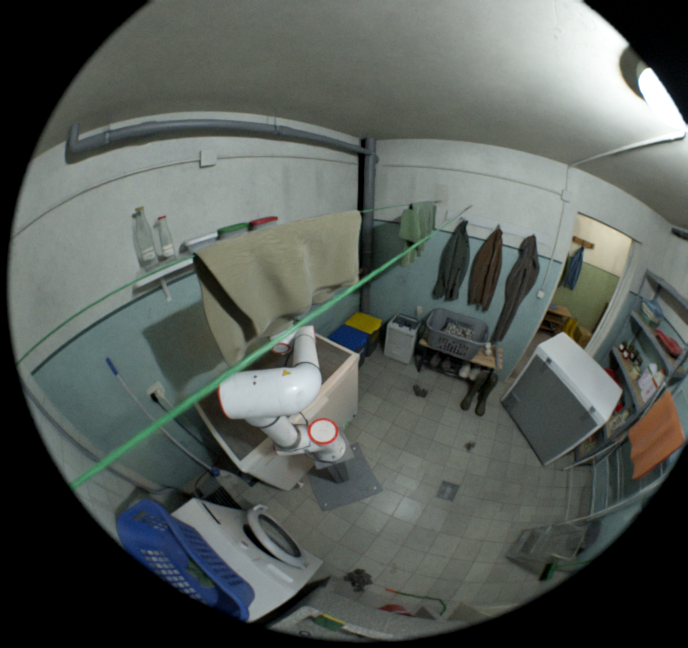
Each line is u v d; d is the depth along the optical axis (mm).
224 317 340
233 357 367
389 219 1996
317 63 413
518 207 1306
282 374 395
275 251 383
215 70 284
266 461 688
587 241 1867
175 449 688
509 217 1383
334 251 557
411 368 2206
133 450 380
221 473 814
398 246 2063
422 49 314
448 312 2003
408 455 1298
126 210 422
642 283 628
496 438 1303
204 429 941
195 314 876
